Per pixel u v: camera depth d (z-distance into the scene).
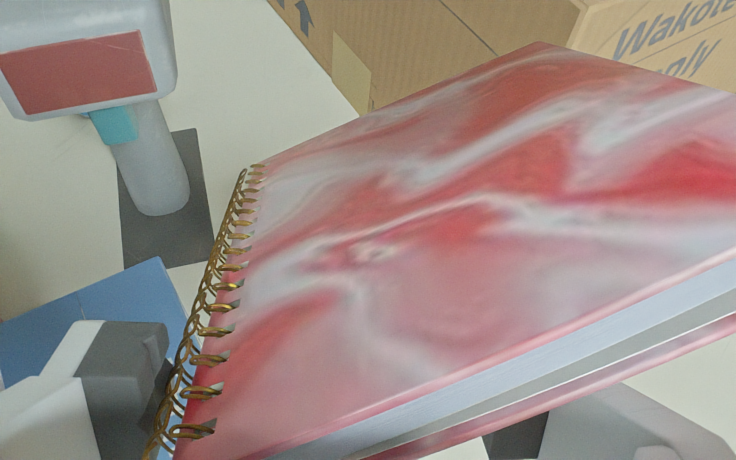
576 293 0.073
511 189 0.106
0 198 0.361
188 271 0.348
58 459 0.078
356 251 0.109
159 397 0.095
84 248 0.349
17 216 0.355
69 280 0.337
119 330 0.091
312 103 0.426
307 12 0.420
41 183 0.369
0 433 0.069
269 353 0.090
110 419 0.083
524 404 0.074
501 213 0.099
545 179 0.104
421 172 0.131
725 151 0.087
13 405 0.072
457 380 0.070
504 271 0.084
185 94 0.420
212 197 0.376
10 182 0.368
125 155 0.300
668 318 0.073
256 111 0.417
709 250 0.069
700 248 0.070
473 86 0.178
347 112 0.424
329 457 0.075
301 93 0.430
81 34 0.185
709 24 0.294
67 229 0.354
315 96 0.430
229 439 0.075
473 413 0.075
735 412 0.332
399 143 0.157
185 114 0.410
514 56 0.192
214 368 0.092
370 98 0.397
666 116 0.106
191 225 0.360
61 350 0.085
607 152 0.103
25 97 0.198
